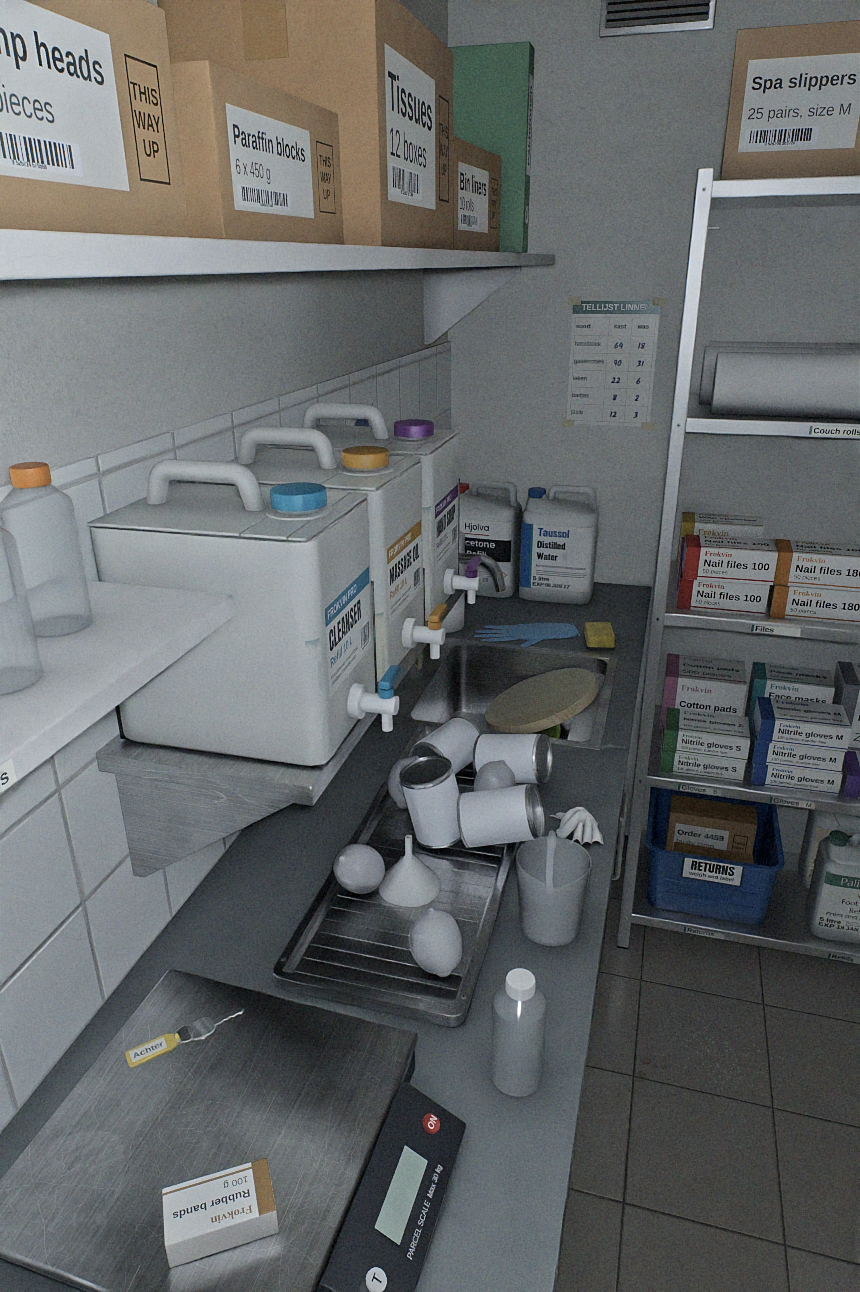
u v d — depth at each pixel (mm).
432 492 1221
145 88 563
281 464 1123
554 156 1991
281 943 1114
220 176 656
